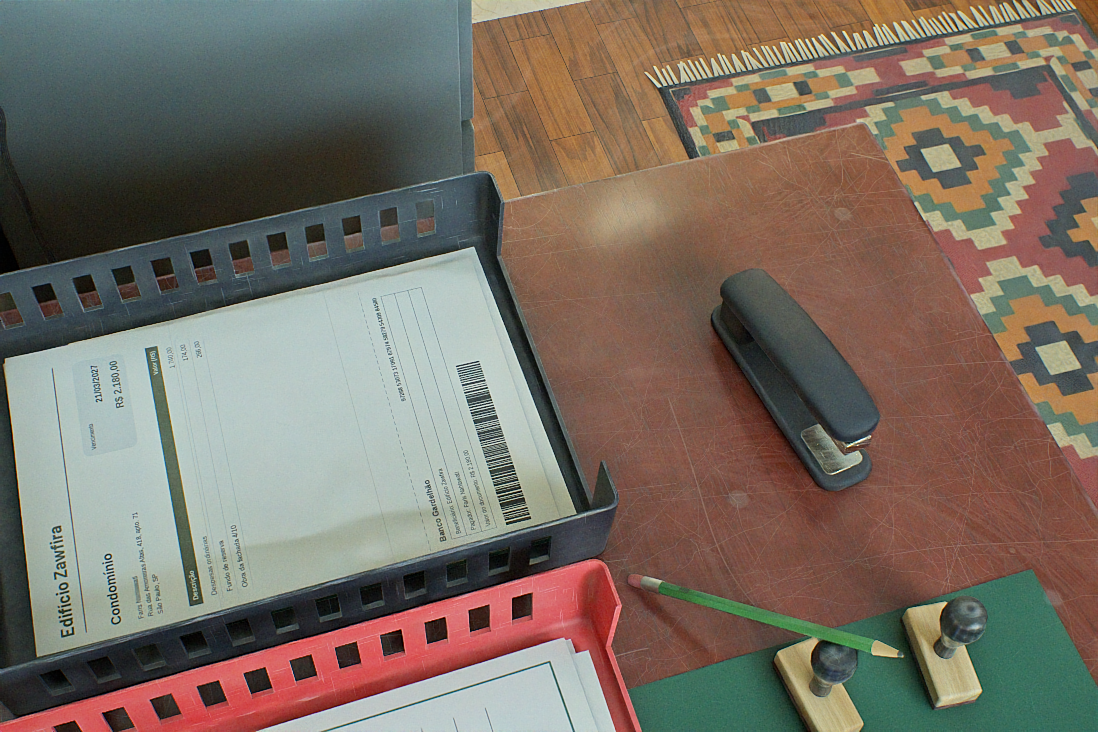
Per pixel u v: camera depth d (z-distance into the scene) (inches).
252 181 57.67
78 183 54.76
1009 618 31.68
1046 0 87.82
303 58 53.16
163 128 53.83
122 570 31.08
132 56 50.58
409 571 29.52
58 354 34.19
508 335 35.40
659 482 33.36
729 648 31.07
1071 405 70.49
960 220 77.04
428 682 29.99
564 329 35.75
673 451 33.85
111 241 57.95
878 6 86.98
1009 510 33.26
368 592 31.35
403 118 57.43
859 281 36.94
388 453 32.99
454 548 29.38
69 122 52.15
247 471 32.58
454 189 35.37
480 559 30.15
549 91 81.94
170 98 52.72
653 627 31.29
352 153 58.16
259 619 29.20
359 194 60.34
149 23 49.64
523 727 29.49
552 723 29.55
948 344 35.90
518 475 32.75
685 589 30.70
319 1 51.20
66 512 31.81
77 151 53.42
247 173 57.20
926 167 79.14
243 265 36.54
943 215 77.20
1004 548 32.69
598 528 30.74
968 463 33.94
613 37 84.64
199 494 32.23
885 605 31.78
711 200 38.33
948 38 85.08
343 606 29.99
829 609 31.68
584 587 30.09
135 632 30.28
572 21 85.30
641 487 33.27
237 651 30.25
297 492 32.32
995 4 87.45
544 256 37.05
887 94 82.25
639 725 29.54
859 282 36.92
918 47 84.55
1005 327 73.07
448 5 53.27
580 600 30.53
